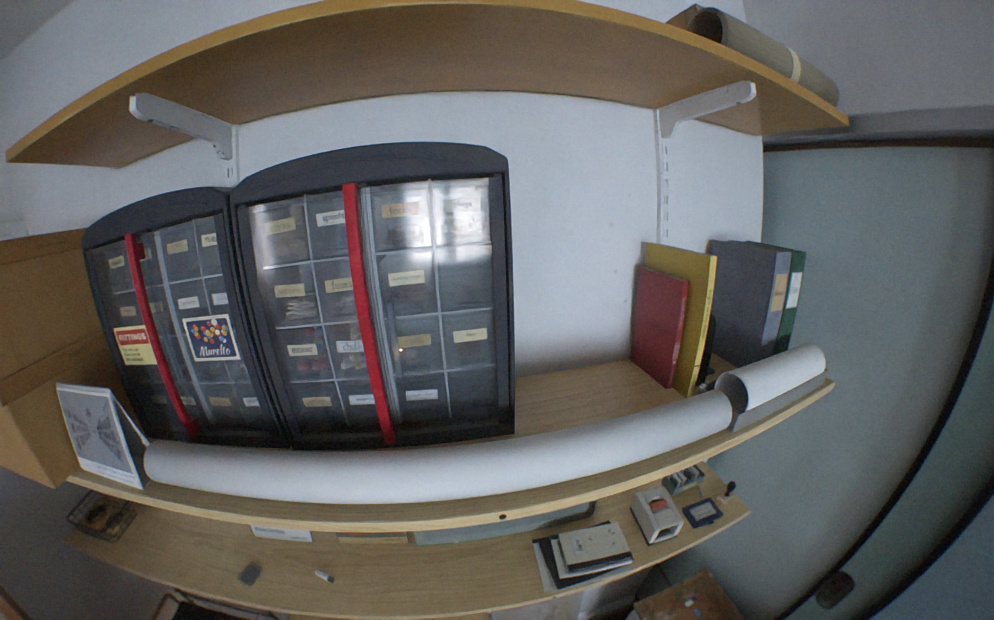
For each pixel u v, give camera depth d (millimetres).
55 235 238
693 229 565
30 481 296
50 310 234
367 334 335
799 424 529
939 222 193
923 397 227
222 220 295
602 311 583
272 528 588
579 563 521
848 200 380
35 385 191
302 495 276
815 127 350
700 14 267
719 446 335
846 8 206
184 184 406
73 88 271
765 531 563
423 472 296
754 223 586
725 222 573
